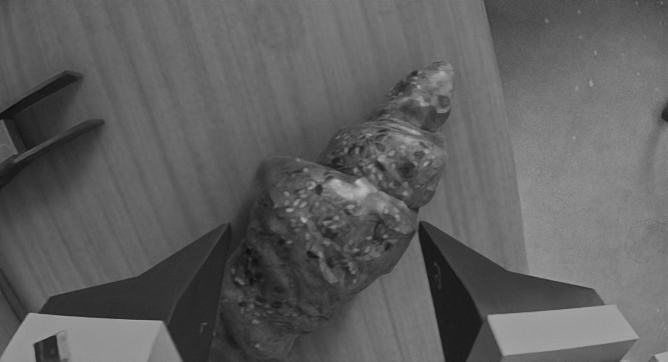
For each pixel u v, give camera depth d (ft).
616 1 3.748
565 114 3.884
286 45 0.475
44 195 0.452
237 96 0.476
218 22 0.454
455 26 0.511
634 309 4.729
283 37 0.472
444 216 0.566
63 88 0.432
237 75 0.471
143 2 0.431
